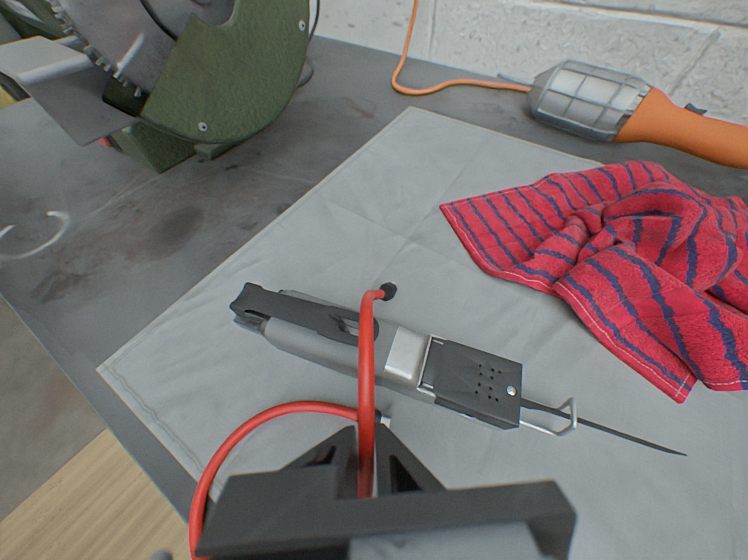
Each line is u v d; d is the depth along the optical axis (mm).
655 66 387
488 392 159
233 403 192
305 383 199
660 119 317
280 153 365
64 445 947
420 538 60
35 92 200
